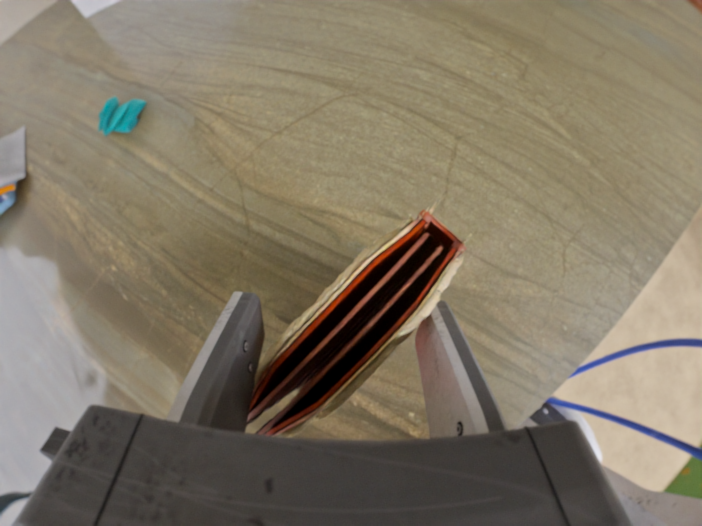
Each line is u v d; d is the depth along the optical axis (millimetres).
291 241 225
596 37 272
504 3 282
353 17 276
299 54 265
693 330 855
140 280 222
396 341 98
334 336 105
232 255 224
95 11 314
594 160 234
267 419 199
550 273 215
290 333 98
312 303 215
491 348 205
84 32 305
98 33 301
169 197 237
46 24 323
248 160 240
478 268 217
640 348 167
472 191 229
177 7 299
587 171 232
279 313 215
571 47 266
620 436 795
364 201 230
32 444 192
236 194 234
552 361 201
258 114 250
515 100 248
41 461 189
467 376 74
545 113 245
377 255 104
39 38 315
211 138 247
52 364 208
